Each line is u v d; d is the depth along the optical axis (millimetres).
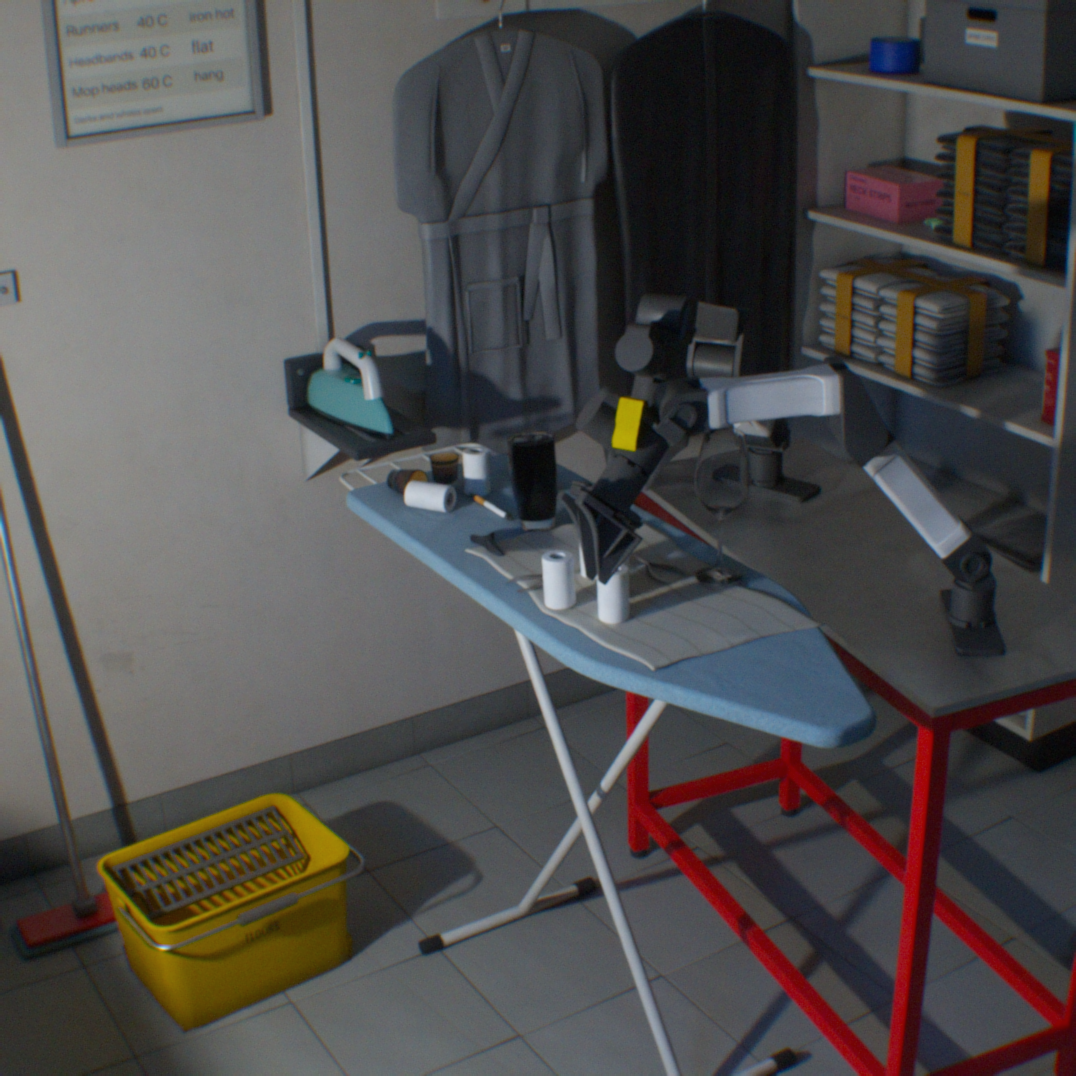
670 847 3064
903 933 2277
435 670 3632
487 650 3692
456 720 3698
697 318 2374
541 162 3259
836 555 2576
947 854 3227
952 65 3242
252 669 3380
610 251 3525
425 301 3238
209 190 3000
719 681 2119
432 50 3149
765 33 3453
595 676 2184
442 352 3273
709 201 3505
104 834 3302
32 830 3218
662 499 2820
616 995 2864
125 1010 2838
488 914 3101
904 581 2476
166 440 3115
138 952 2825
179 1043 2754
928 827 2185
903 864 2969
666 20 3411
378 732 3593
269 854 3085
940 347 3499
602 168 3341
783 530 2676
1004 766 3529
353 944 3020
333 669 3487
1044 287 3552
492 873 3230
